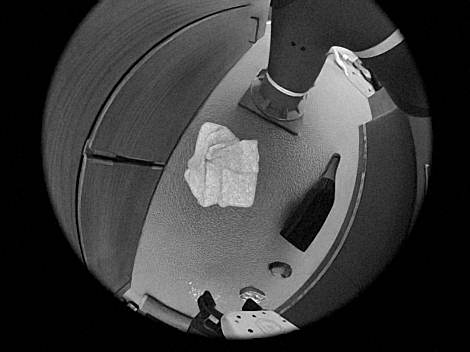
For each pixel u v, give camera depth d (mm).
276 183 269
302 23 67
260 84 328
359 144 294
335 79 400
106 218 80
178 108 220
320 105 341
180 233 223
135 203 166
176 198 254
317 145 297
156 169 223
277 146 296
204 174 244
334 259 138
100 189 76
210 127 307
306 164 281
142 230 211
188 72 188
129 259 117
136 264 147
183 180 269
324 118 325
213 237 225
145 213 210
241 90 347
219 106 329
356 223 158
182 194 258
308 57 125
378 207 110
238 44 293
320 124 318
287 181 269
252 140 287
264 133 306
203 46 177
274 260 198
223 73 325
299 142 299
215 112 323
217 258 203
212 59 232
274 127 311
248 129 309
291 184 267
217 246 217
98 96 60
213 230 232
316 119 323
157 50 99
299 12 55
